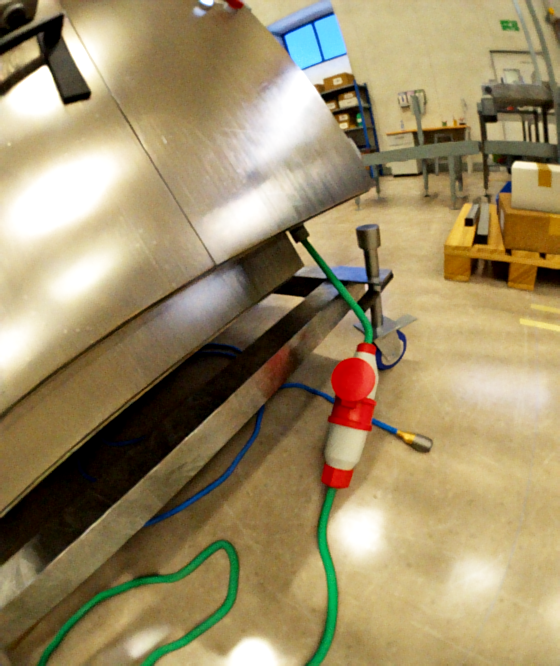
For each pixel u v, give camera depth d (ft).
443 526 1.174
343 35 11.026
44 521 1.600
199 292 1.706
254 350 1.471
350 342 2.712
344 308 1.868
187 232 0.763
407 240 4.726
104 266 0.611
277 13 11.600
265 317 3.551
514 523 1.021
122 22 0.635
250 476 1.763
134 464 0.994
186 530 1.496
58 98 0.517
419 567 1.041
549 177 1.981
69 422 1.150
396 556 1.127
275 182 1.029
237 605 1.072
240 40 1.042
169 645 0.849
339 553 1.223
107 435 2.382
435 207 6.432
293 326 1.574
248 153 0.964
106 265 0.614
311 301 1.768
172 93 0.780
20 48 0.380
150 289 0.680
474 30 7.041
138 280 0.663
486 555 0.956
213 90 0.896
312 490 1.582
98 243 0.605
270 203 0.996
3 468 0.887
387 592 0.986
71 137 0.556
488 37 6.884
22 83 0.428
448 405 1.808
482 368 1.974
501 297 2.654
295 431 2.001
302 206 1.104
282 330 1.567
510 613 0.649
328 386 2.301
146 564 1.313
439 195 7.669
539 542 0.868
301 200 1.106
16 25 0.303
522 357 1.914
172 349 1.554
